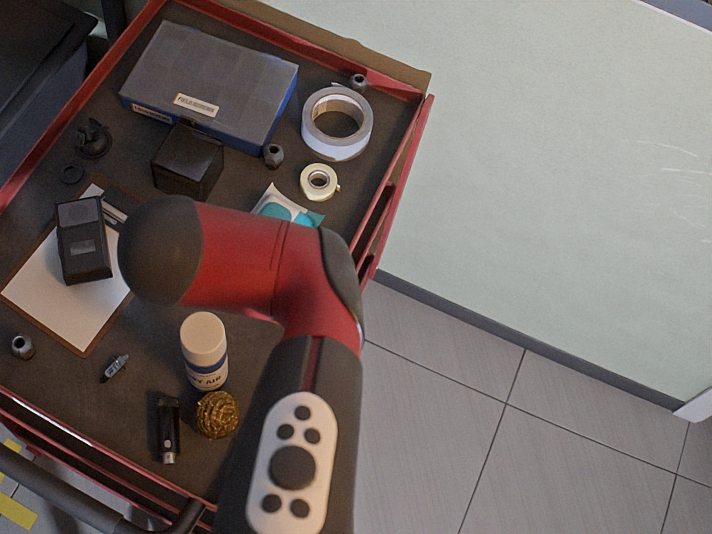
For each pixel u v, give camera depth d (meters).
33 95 1.490
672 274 1.501
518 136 1.393
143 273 0.640
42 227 1.152
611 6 1.108
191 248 0.644
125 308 1.101
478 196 1.574
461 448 1.810
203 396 1.038
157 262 0.638
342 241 0.690
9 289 1.088
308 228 0.687
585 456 1.828
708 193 1.297
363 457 1.773
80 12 1.615
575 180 1.416
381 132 1.326
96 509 0.878
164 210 0.657
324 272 0.644
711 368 1.697
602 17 1.129
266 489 0.494
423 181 1.615
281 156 1.232
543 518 1.733
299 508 0.485
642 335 1.709
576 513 1.746
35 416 1.268
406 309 1.995
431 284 1.924
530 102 1.318
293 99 1.341
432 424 1.836
